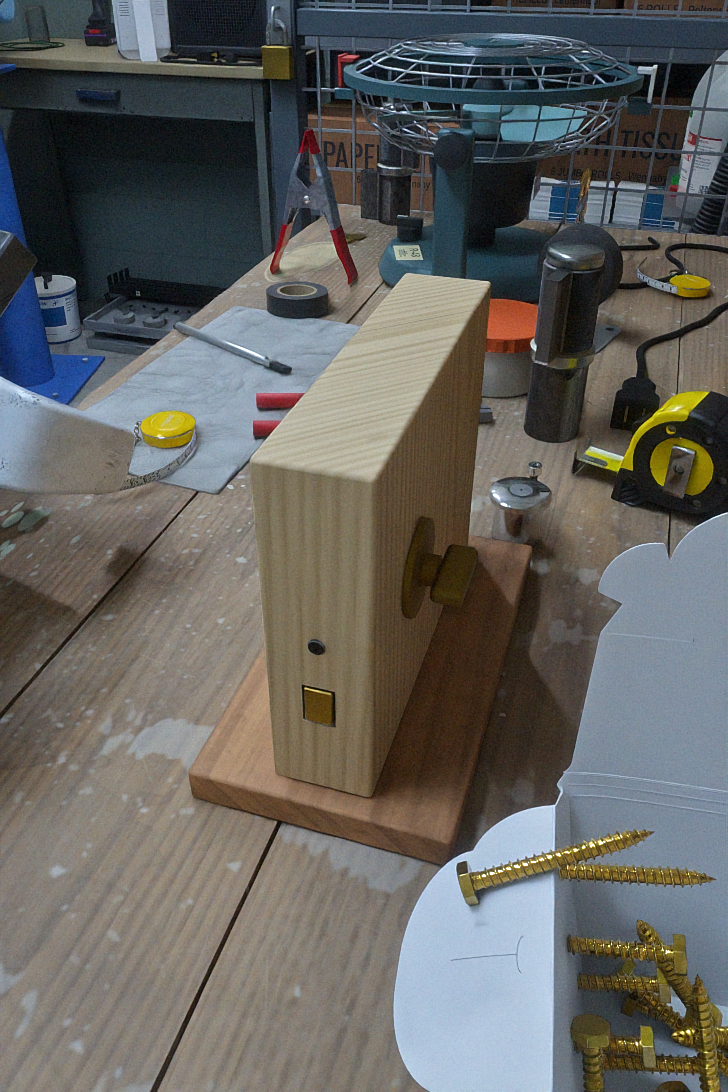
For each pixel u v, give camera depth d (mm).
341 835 378
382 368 351
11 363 2753
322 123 2430
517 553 521
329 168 1253
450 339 376
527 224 1146
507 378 719
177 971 332
